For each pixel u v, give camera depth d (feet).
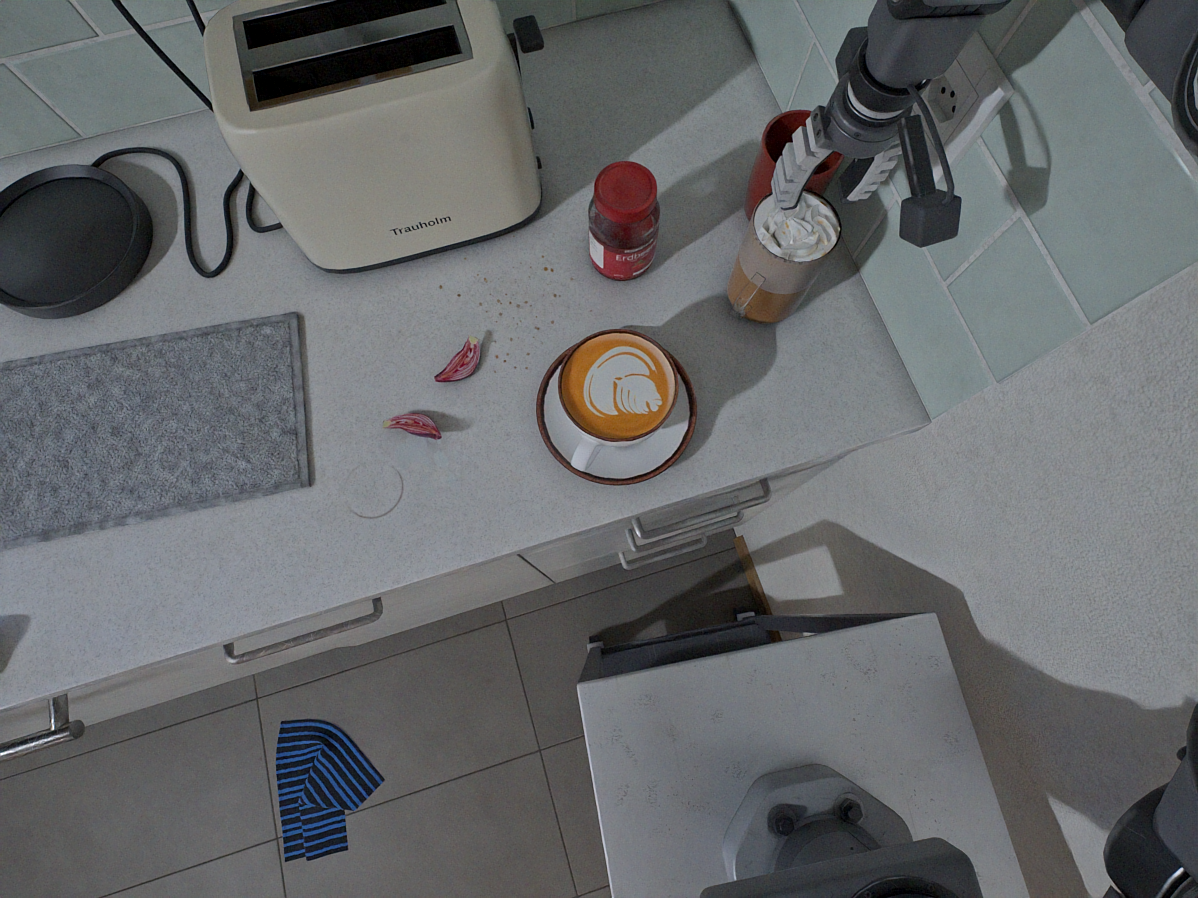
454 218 1.971
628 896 1.752
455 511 1.887
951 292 1.704
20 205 2.134
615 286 2.101
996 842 1.788
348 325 2.062
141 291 2.099
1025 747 1.997
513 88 1.661
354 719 4.454
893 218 1.853
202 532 1.871
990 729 2.163
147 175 2.230
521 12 2.323
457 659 4.567
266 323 2.047
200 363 2.008
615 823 1.803
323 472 1.922
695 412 1.904
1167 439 1.244
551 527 1.872
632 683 1.910
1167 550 1.314
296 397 1.977
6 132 2.169
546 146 2.262
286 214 1.793
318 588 1.824
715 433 1.954
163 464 1.916
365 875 4.183
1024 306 1.477
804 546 3.427
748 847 1.655
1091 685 1.638
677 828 1.799
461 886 4.164
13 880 4.179
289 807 4.291
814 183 1.876
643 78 2.348
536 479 1.914
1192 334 1.140
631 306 2.080
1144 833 0.544
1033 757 1.971
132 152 2.239
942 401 1.878
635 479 1.848
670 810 1.812
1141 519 1.352
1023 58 1.294
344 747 4.396
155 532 1.871
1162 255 1.139
